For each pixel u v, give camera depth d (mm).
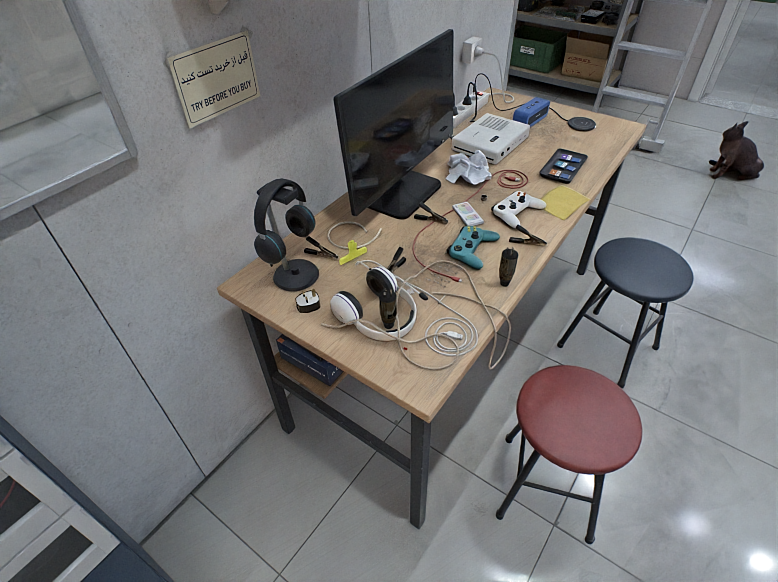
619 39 2961
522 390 1366
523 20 3569
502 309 1194
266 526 1561
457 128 1865
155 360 1277
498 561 1469
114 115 931
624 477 1639
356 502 1606
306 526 1557
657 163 3029
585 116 1904
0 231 869
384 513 1578
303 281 1266
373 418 1825
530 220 1444
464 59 1923
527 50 3725
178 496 1582
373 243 1389
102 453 1257
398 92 1304
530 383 1377
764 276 2299
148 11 924
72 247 984
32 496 844
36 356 1013
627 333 2078
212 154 1168
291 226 1245
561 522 1543
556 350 2025
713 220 2610
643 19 3519
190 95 1051
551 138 1789
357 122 1202
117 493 1356
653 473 1646
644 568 1445
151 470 1430
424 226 1438
